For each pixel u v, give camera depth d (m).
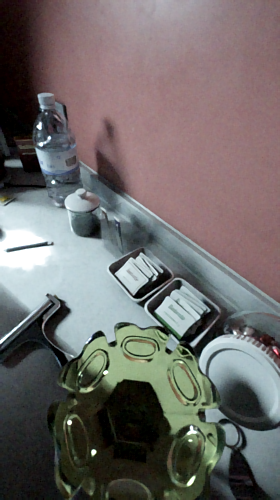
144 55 0.365
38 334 0.377
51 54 0.570
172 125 0.385
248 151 0.309
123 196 0.594
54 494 0.263
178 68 0.331
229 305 0.448
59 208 0.643
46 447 0.291
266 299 0.392
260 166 0.305
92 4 0.399
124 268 0.425
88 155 0.660
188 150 0.383
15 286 0.457
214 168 0.361
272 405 0.235
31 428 0.303
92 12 0.407
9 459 0.281
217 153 0.345
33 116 0.851
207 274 0.465
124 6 0.353
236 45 0.265
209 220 0.418
